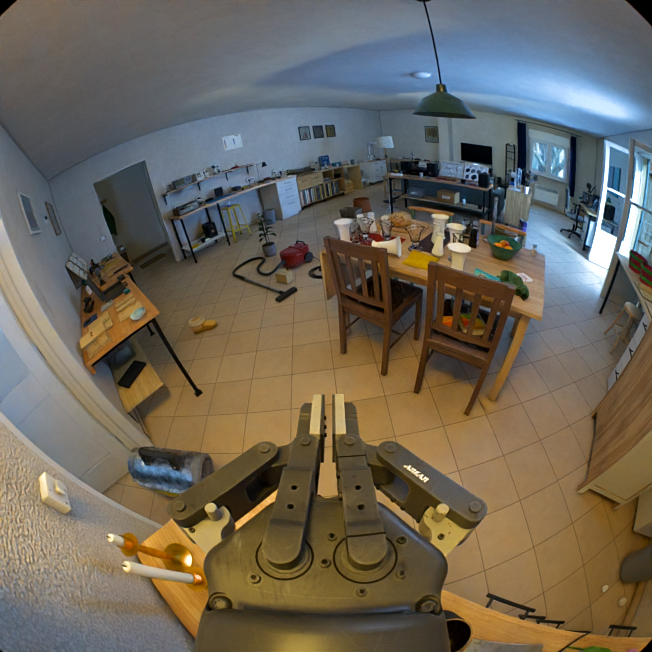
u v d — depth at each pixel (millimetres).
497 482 1107
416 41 1211
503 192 3892
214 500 87
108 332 1378
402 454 109
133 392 1613
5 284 595
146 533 559
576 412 1232
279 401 1808
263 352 2213
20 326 704
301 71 2125
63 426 992
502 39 745
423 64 1834
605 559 417
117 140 2412
